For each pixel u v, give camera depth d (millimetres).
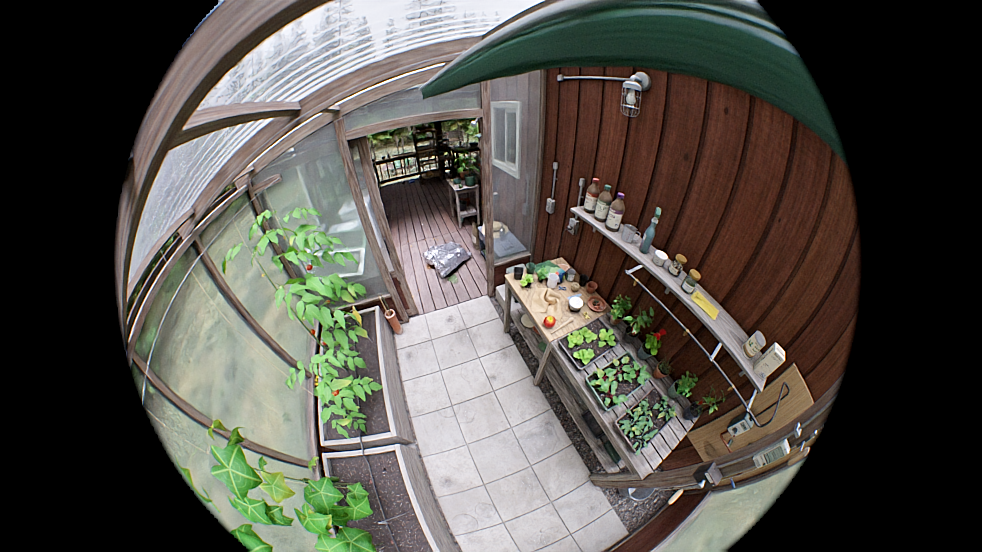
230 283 4175
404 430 1348
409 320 2436
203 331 2604
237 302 762
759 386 340
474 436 1493
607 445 1075
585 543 628
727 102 393
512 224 2865
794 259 285
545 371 1654
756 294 499
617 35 119
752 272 517
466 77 482
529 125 1854
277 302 846
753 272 511
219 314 3180
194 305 3031
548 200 1908
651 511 682
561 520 862
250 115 245
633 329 1098
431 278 2976
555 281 1625
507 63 332
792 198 252
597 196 1279
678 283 843
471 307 2577
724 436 526
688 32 60
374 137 18899
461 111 1374
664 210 947
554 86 1360
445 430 1529
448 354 2112
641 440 742
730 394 590
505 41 270
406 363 2021
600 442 1147
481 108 1425
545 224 2142
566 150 1537
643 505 764
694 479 310
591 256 1637
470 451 1390
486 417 1623
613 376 1031
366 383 1189
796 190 221
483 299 2667
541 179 1978
